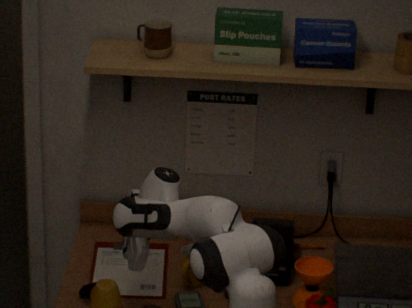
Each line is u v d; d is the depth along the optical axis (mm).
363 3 3451
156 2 3484
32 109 3639
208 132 3655
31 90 3612
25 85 3605
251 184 3728
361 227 3734
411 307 3303
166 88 3602
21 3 3492
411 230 3730
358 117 3610
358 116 3609
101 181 3751
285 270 3430
